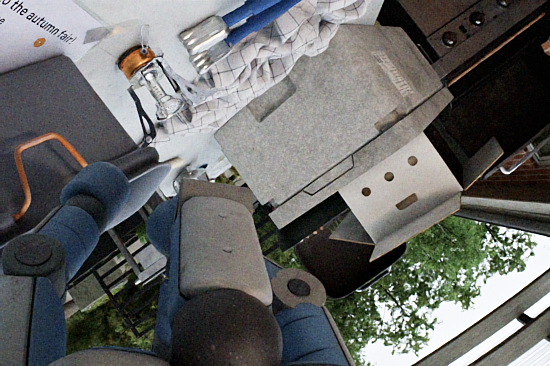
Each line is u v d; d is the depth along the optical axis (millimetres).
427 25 2012
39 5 293
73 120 340
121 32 403
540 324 2069
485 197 4838
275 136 943
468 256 15304
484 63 2500
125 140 353
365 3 649
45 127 325
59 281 135
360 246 2981
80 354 70
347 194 1244
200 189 126
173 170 1100
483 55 2177
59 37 344
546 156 3855
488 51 2063
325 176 912
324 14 640
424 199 1161
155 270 2321
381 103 814
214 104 697
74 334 16068
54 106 338
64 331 121
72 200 165
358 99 830
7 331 106
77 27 349
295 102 897
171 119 689
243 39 607
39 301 118
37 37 323
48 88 342
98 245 4183
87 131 341
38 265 129
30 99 328
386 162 1182
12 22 287
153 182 394
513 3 1974
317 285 160
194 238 101
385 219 1215
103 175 178
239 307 80
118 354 71
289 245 2299
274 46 601
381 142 832
